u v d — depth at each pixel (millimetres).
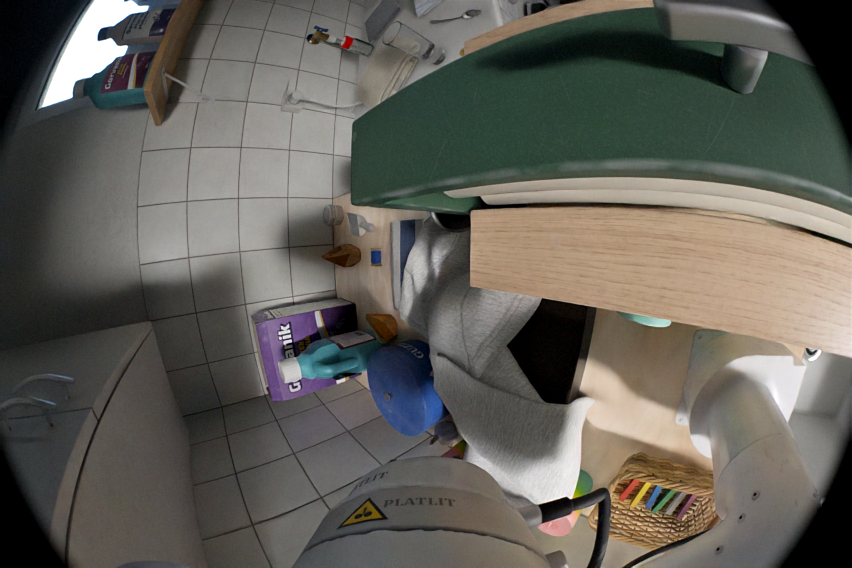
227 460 412
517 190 165
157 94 270
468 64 96
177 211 466
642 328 250
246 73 487
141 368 277
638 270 145
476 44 196
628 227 146
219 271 576
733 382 118
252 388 670
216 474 363
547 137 81
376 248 597
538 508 77
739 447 67
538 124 82
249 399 664
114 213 330
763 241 68
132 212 371
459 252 423
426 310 489
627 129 59
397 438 569
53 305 197
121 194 335
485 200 238
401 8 497
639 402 253
